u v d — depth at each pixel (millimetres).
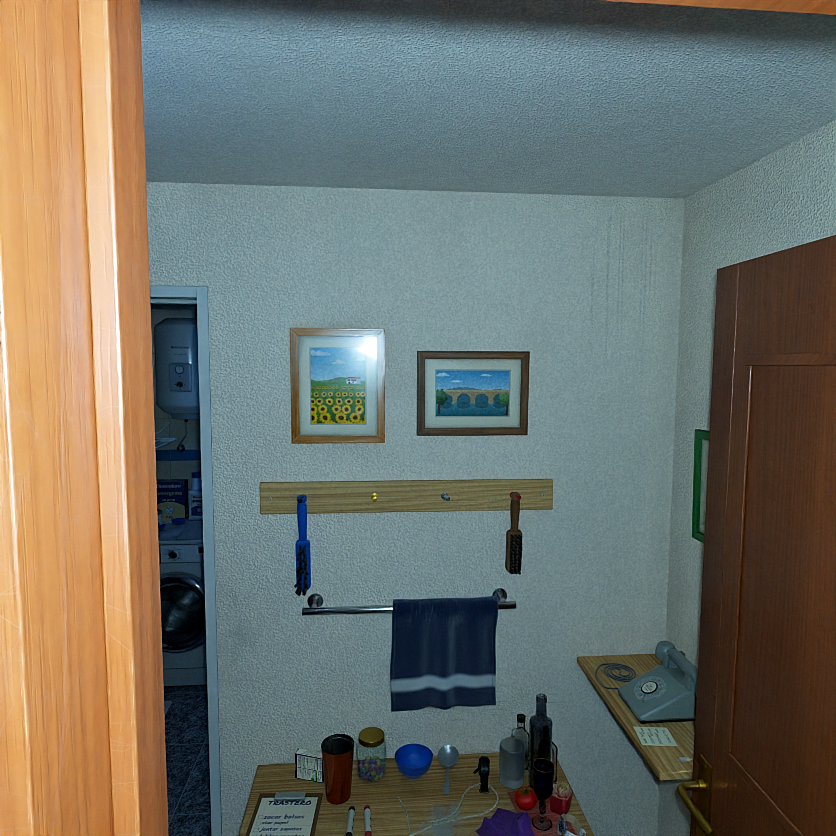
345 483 1692
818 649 849
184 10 817
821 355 837
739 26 848
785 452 920
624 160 1405
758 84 1022
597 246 1714
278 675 1742
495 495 1734
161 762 309
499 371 1707
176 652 3305
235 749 1751
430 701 1691
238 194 1614
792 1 301
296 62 956
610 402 1758
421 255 1672
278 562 1713
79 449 222
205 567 1696
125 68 237
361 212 1647
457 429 1707
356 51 922
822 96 1067
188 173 1519
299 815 1541
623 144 1304
